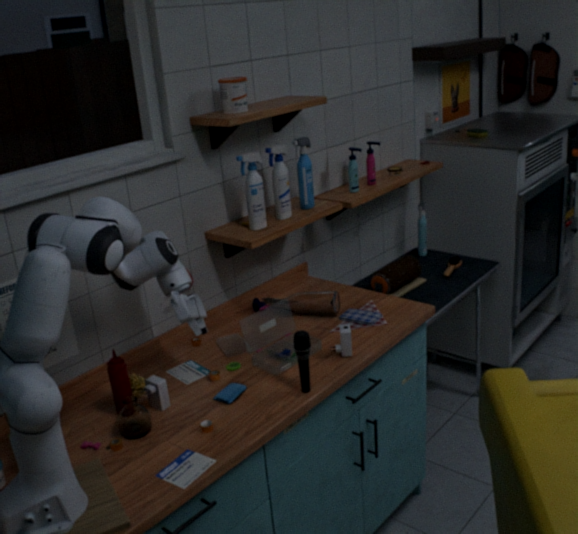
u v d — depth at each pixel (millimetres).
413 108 3172
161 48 1982
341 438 2065
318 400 1866
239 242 2140
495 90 3862
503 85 3818
